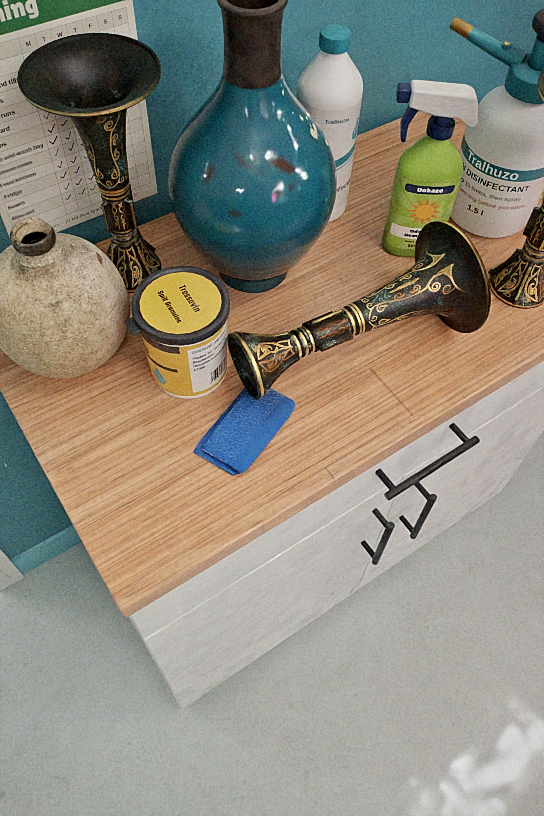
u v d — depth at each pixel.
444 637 1.451
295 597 1.134
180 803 1.272
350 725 1.353
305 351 0.749
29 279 0.679
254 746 1.328
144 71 0.675
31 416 0.771
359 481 0.865
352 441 0.763
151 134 0.863
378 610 1.480
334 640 1.443
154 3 0.740
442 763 1.319
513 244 0.941
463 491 1.292
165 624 0.838
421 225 0.870
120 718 1.350
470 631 1.459
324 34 0.760
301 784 1.294
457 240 0.755
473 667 1.419
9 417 1.104
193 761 1.311
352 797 1.284
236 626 1.049
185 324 0.697
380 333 0.849
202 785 1.289
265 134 0.682
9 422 1.113
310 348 0.749
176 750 1.321
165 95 0.833
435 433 0.903
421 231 0.817
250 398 0.773
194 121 0.719
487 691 1.393
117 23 0.731
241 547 0.721
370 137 1.064
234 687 1.387
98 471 0.735
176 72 0.818
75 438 0.757
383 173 1.017
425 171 0.803
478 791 1.293
